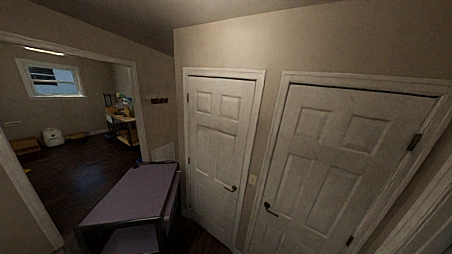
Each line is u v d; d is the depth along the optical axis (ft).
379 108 1.901
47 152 8.949
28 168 7.252
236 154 3.551
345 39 1.910
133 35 4.469
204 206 5.020
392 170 1.988
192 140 4.375
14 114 8.285
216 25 2.917
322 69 2.145
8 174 2.984
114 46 4.609
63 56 9.893
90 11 3.076
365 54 1.839
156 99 6.738
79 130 11.680
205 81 3.474
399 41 1.639
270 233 3.638
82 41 3.815
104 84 12.815
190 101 3.958
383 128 1.948
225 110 3.382
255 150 3.210
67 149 9.661
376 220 2.221
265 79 2.665
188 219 5.800
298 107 2.478
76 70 10.722
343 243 2.659
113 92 13.704
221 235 4.916
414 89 1.647
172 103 7.955
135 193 3.071
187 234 5.192
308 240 3.069
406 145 1.839
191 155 4.614
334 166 2.410
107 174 7.773
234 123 3.332
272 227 3.563
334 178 2.460
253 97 2.933
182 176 5.288
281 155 2.895
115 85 13.365
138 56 5.484
